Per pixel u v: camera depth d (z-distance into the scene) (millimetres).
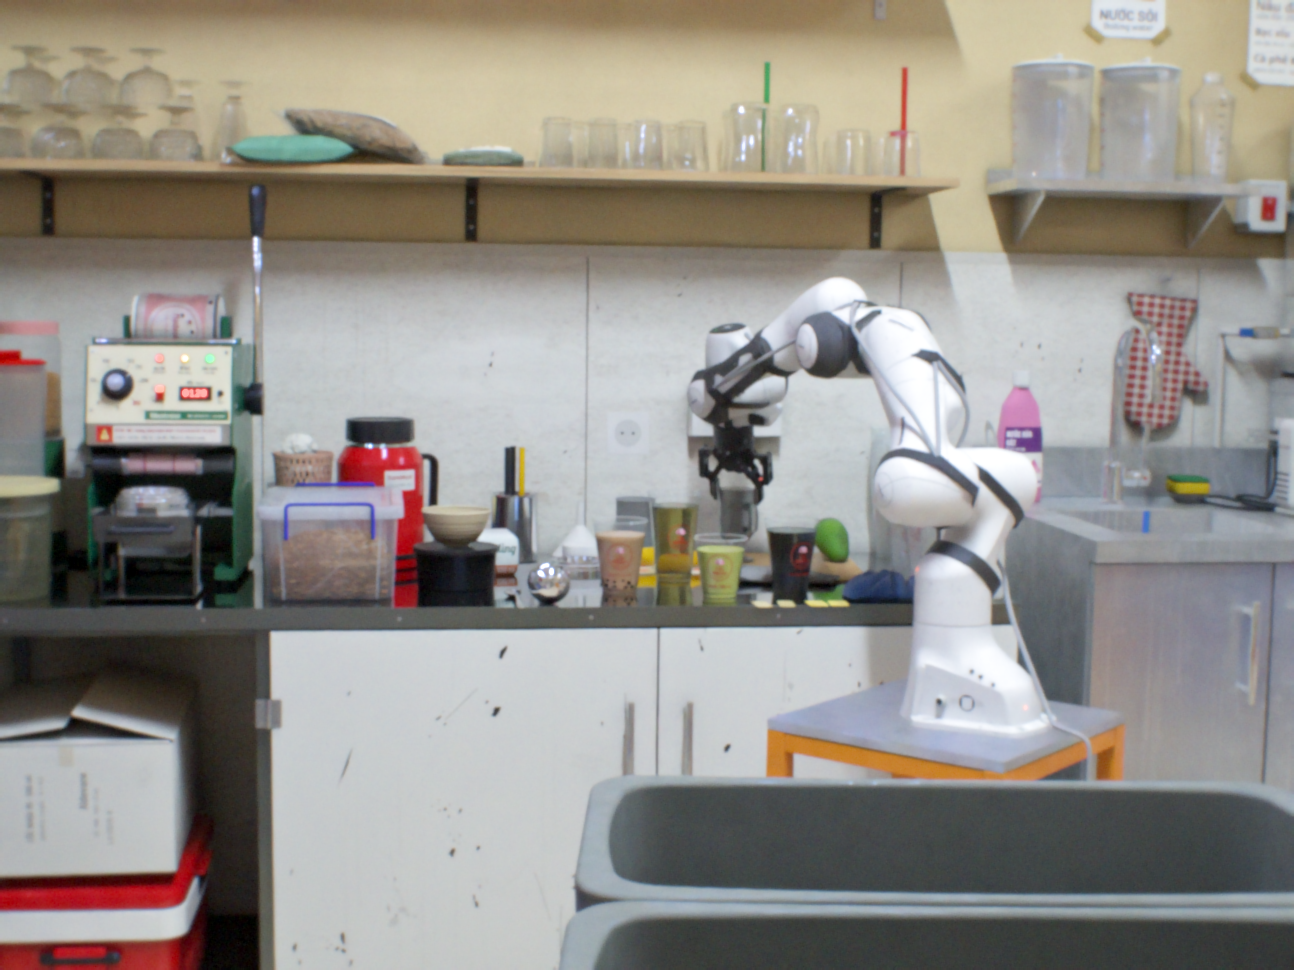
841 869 1294
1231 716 2889
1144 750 2877
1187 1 3474
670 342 3405
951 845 1293
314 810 2775
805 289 3426
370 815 2786
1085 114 3471
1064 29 3449
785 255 3415
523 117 3341
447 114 3324
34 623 2698
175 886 2837
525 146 3347
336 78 3293
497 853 2817
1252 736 2898
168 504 2791
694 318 3406
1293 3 3497
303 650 2748
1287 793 1267
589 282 3375
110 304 3272
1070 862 1291
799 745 2511
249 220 3299
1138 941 1008
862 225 3440
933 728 2485
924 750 2381
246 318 3304
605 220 3379
